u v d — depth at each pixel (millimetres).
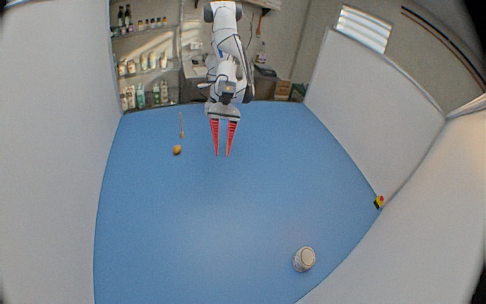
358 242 634
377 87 784
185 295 427
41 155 192
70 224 300
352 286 247
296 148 1057
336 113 1234
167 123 996
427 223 123
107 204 556
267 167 890
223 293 457
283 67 2558
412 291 60
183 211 637
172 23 1491
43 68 155
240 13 609
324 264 558
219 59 828
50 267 140
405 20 569
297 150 1044
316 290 436
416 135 526
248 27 1874
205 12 574
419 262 84
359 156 1052
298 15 1933
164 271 463
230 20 546
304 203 767
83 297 234
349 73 1006
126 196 611
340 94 1150
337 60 1089
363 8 1033
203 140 944
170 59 1792
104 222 500
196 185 734
